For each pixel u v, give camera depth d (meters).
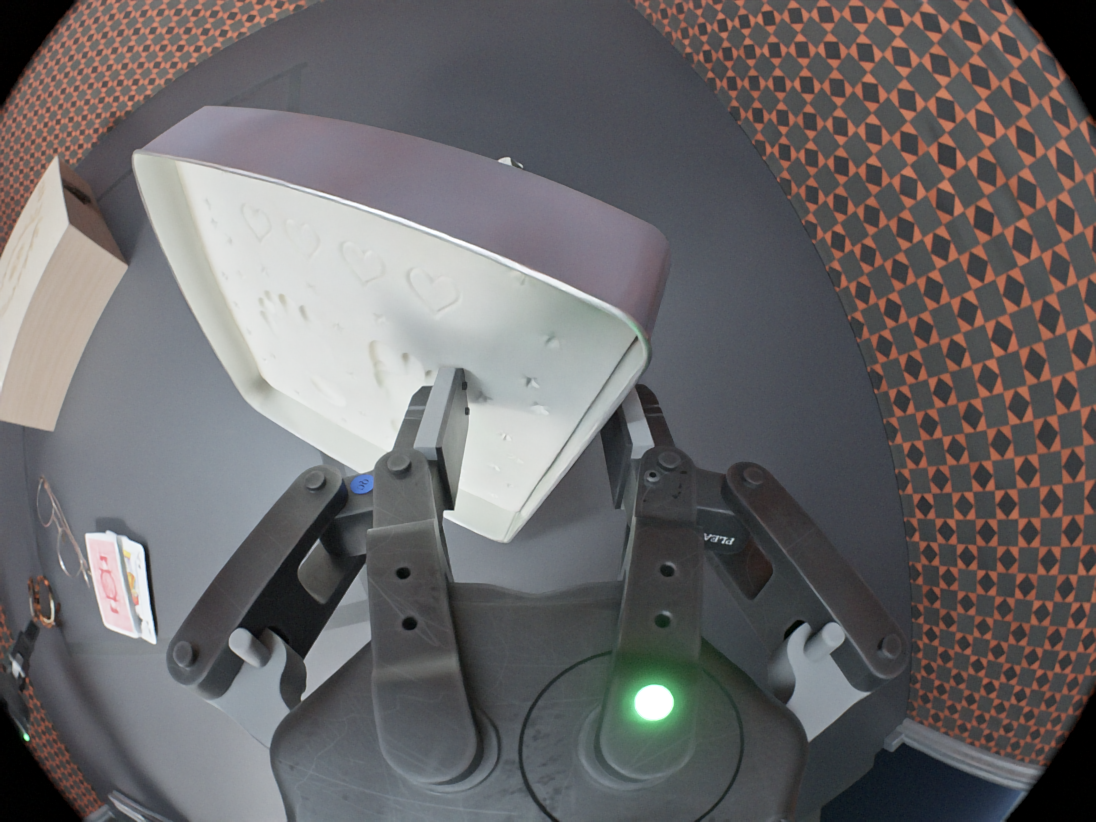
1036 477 0.124
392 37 0.312
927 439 0.236
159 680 0.196
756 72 0.261
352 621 0.230
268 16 0.302
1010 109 0.062
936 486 0.230
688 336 0.278
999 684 0.119
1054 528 0.101
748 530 0.078
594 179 0.292
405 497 0.079
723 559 0.089
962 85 0.089
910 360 0.238
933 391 0.221
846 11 0.134
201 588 0.220
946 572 0.218
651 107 0.313
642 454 0.096
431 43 0.312
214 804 0.170
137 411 0.234
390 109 0.292
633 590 0.059
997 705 0.110
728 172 0.307
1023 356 0.129
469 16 0.324
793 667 0.055
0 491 0.175
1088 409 0.072
